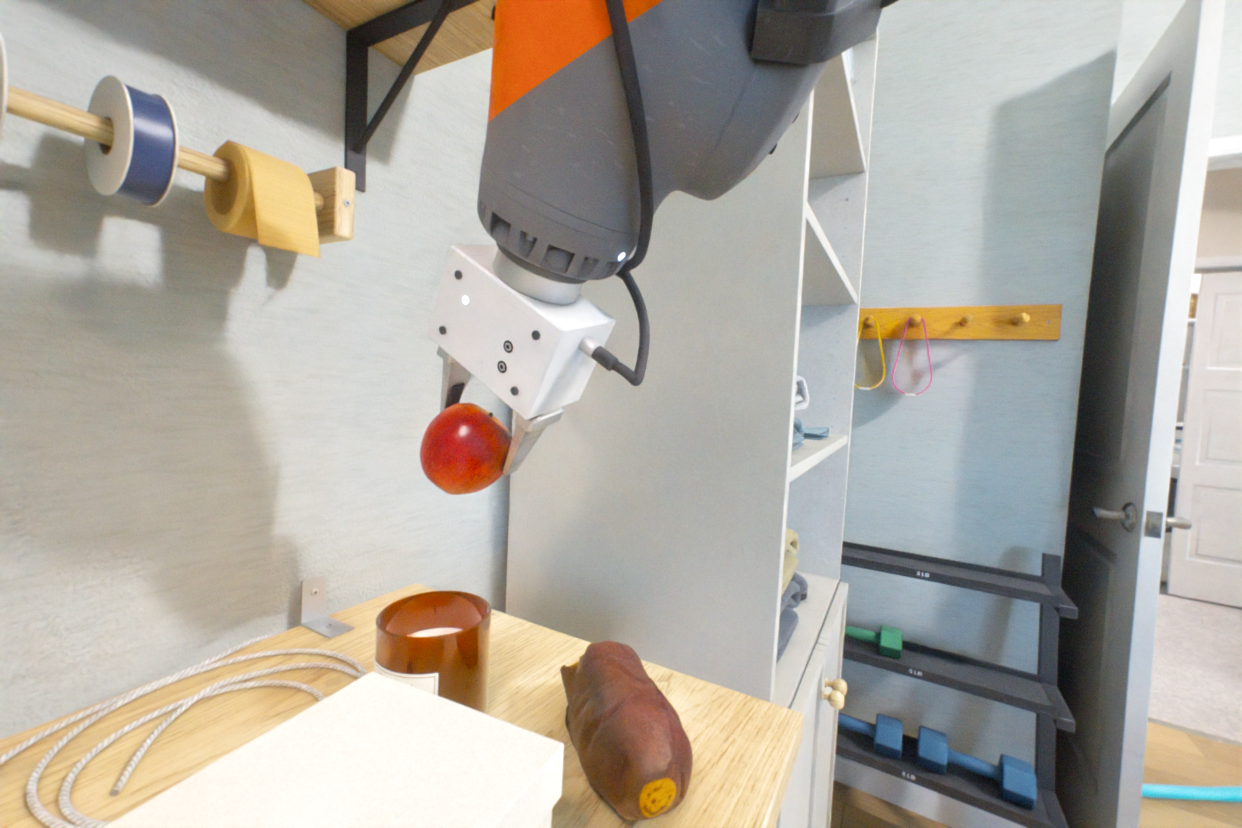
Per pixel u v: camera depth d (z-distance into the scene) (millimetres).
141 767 324
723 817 304
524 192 264
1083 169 1245
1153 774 1660
